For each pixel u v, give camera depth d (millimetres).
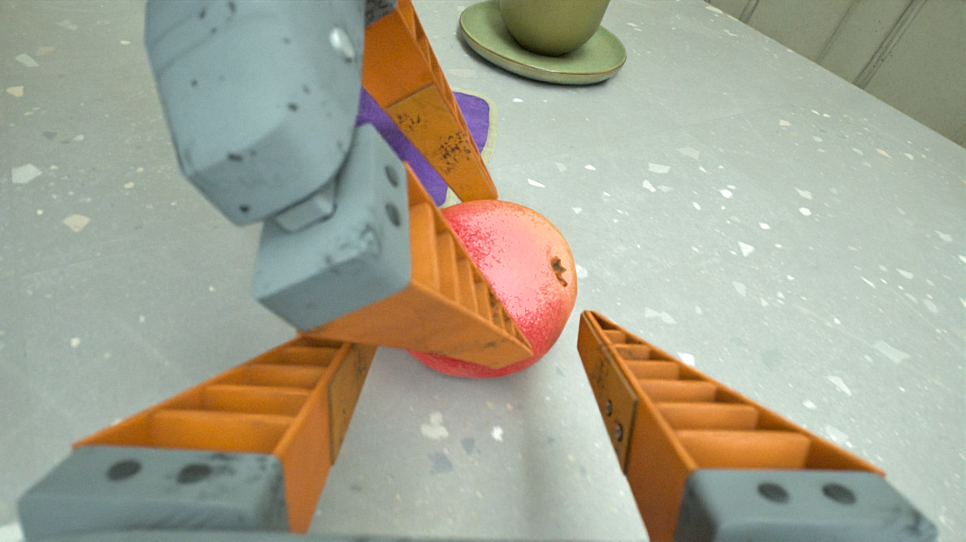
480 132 361
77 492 75
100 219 250
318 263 88
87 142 286
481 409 217
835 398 256
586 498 199
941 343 299
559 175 346
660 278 293
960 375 283
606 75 435
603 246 304
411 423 207
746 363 261
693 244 321
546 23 418
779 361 266
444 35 466
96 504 75
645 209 337
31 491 75
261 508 78
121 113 308
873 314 306
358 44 106
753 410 111
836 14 1199
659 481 101
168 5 89
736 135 435
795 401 250
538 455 208
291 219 93
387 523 180
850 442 239
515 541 68
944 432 253
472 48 441
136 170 277
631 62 501
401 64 176
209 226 259
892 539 79
